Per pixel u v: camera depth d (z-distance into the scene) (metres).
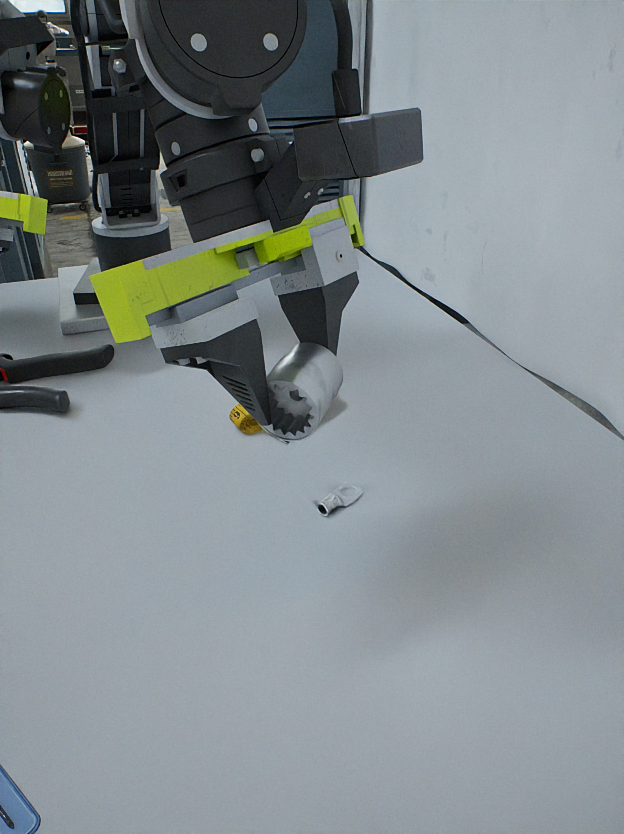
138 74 0.292
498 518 0.463
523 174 0.622
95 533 0.449
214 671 0.353
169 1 0.227
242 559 0.427
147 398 0.613
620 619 0.384
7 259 2.332
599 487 0.495
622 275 0.538
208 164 0.297
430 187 0.795
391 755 0.312
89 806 0.292
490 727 0.325
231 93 0.241
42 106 0.552
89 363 0.647
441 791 0.298
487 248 0.707
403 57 0.809
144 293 0.277
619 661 0.359
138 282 0.274
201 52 0.234
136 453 0.534
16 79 0.547
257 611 0.389
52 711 0.332
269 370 0.663
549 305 0.618
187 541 0.442
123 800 0.294
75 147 4.330
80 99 8.261
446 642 0.370
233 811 0.290
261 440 0.551
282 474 0.509
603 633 0.375
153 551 0.434
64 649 0.365
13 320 0.776
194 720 0.328
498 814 0.289
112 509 0.472
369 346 0.713
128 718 0.329
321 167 0.269
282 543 0.441
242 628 0.378
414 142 0.274
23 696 0.340
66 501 0.479
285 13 0.242
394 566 0.422
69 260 3.577
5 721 0.327
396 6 0.795
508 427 0.569
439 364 0.675
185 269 0.296
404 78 0.818
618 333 0.554
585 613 0.388
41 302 0.826
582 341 0.594
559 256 0.592
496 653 0.363
